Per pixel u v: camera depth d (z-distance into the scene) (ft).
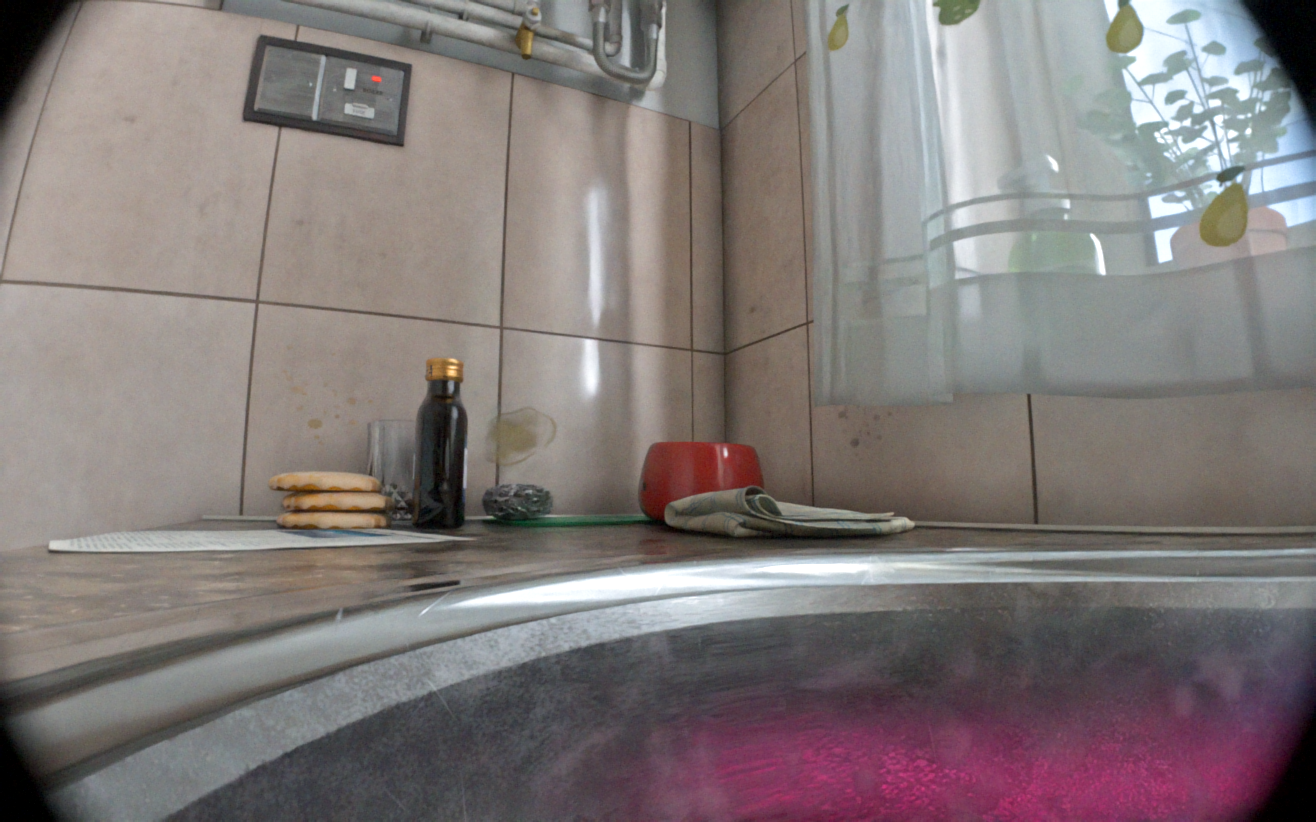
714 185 2.859
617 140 2.658
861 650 0.812
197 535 1.136
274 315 2.007
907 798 0.782
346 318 2.110
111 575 0.581
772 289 2.489
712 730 0.724
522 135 2.467
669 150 2.770
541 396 2.388
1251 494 1.042
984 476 1.599
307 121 2.088
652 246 2.678
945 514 1.703
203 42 1.962
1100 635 0.777
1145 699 0.738
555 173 2.514
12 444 1.617
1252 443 1.046
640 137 2.711
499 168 2.411
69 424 1.702
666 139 2.770
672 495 1.797
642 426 2.564
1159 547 0.826
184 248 1.898
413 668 0.470
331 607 0.448
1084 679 0.774
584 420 2.455
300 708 0.365
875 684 0.807
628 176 2.663
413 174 2.260
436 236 2.276
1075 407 1.385
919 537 1.307
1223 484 1.091
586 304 2.512
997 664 0.807
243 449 1.931
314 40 2.139
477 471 2.253
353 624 0.450
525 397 2.360
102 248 1.784
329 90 2.121
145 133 1.862
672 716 0.698
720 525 1.324
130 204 1.830
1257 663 0.667
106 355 1.768
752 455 1.881
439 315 2.252
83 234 1.759
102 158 1.796
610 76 2.351
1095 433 1.339
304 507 1.533
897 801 0.781
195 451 1.862
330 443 2.047
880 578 0.850
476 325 2.312
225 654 0.342
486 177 2.384
